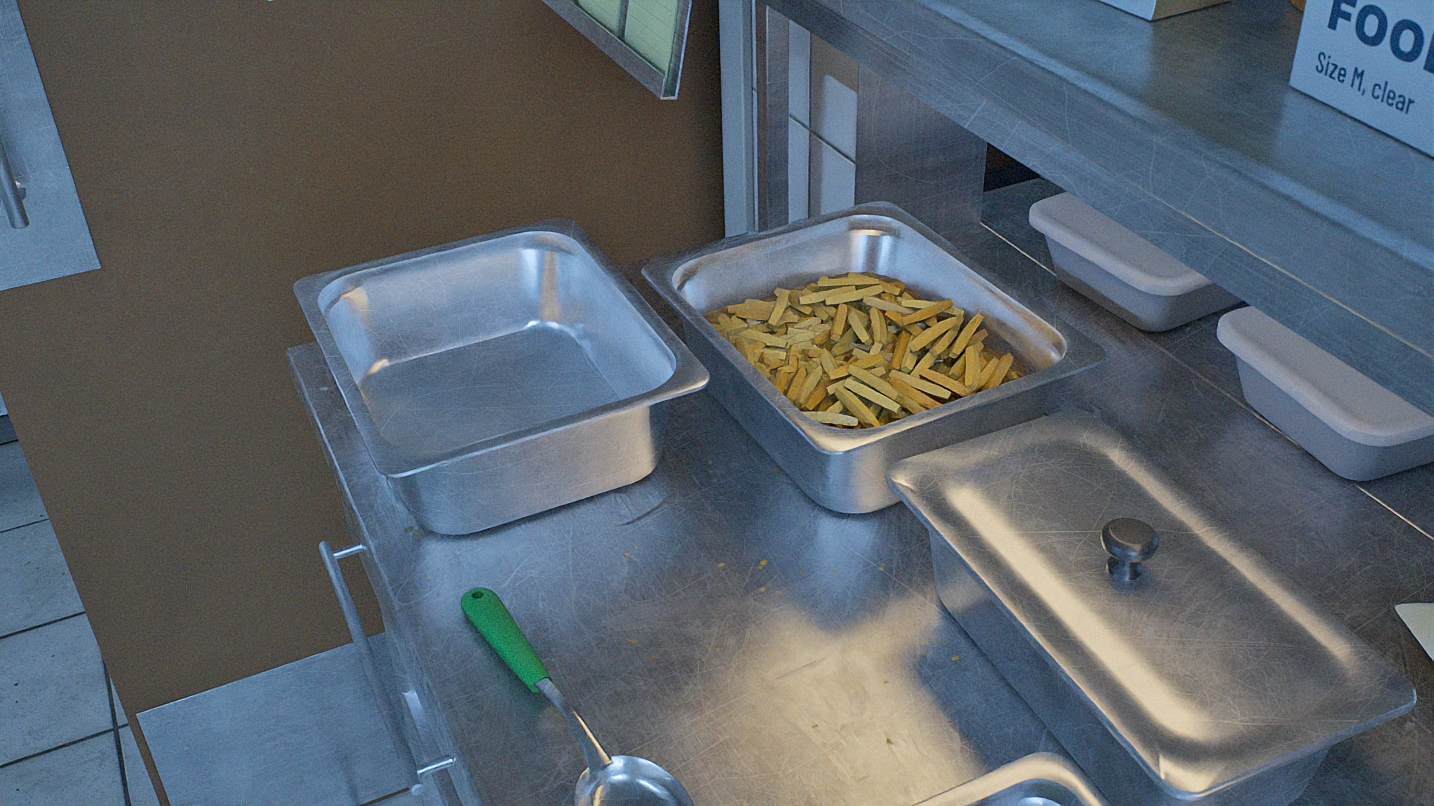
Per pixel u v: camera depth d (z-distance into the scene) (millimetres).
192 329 1498
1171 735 769
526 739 909
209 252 1463
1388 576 1013
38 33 1286
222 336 1518
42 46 1293
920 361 1147
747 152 1596
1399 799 849
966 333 1164
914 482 957
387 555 1065
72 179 1364
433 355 1293
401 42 1440
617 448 1088
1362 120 564
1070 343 1102
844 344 1202
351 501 1123
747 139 1587
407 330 1277
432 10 1437
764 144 1400
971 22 676
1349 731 766
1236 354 1148
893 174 1406
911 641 973
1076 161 708
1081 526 913
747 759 889
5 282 1385
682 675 952
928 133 1399
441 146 1518
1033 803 797
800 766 883
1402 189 515
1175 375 1237
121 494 1560
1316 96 585
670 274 1213
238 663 1750
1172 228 653
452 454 1002
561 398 1233
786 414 1032
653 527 1084
